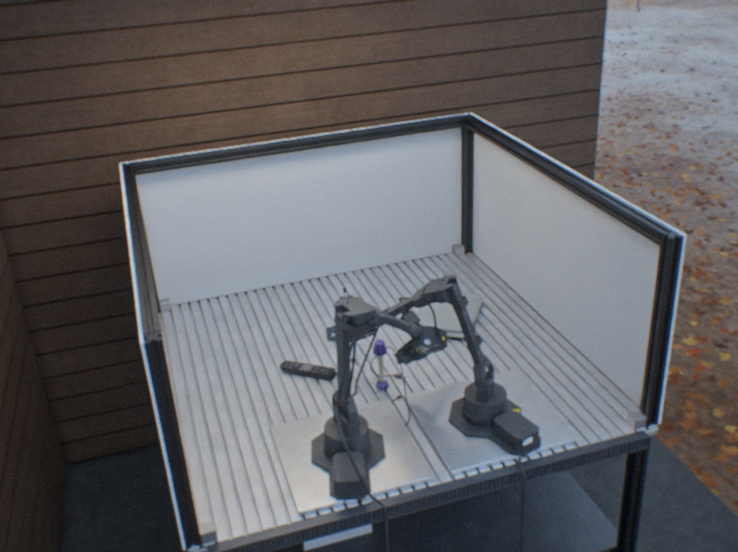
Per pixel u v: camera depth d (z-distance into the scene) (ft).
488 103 10.563
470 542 8.326
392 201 10.321
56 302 10.033
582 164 11.372
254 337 9.162
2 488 7.484
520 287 9.640
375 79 9.991
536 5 10.181
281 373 8.458
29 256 9.695
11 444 8.128
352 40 9.705
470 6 9.943
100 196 9.634
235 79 9.506
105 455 11.209
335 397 6.993
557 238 8.541
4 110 8.932
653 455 10.571
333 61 9.747
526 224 9.185
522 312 9.336
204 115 9.580
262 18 9.301
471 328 7.171
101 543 9.694
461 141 10.243
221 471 7.094
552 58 10.552
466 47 10.152
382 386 8.081
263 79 9.599
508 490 8.991
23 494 8.263
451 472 6.858
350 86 9.938
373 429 7.439
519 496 8.895
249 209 9.770
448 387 7.979
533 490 8.969
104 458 11.150
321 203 10.029
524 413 7.530
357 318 6.486
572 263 8.329
